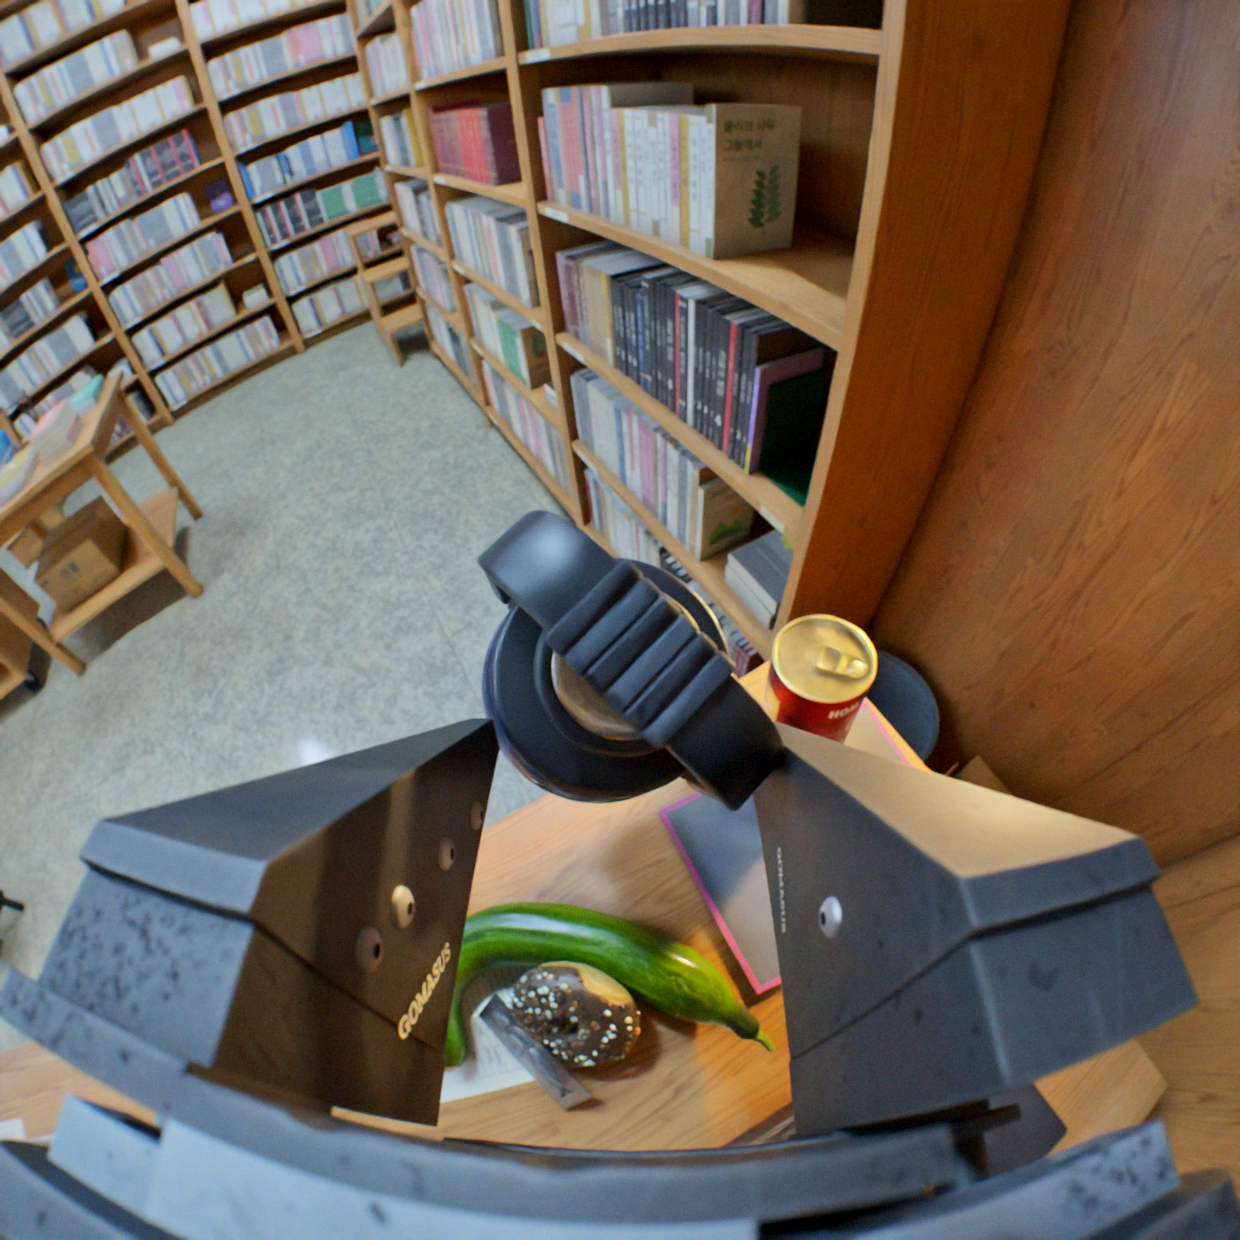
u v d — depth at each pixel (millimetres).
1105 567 598
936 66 263
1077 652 696
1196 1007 307
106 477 1198
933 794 65
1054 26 244
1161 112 238
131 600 1711
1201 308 327
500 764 1311
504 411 1877
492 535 1739
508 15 555
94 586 1471
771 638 1003
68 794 1235
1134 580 560
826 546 753
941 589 927
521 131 748
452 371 2377
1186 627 503
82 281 1751
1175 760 568
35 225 1281
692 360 783
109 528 1521
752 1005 365
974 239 442
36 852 1105
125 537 1637
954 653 963
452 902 92
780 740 96
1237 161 205
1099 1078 272
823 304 534
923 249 421
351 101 1845
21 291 1534
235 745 1350
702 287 728
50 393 1888
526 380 1500
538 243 937
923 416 648
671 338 795
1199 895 462
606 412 1141
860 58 341
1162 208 304
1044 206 424
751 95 640
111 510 1569
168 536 1602
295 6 1282
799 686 399
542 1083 331
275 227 2143
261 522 1882
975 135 332
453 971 88
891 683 1090
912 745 1046
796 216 742
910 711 1066
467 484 1891
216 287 2230
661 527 1169
